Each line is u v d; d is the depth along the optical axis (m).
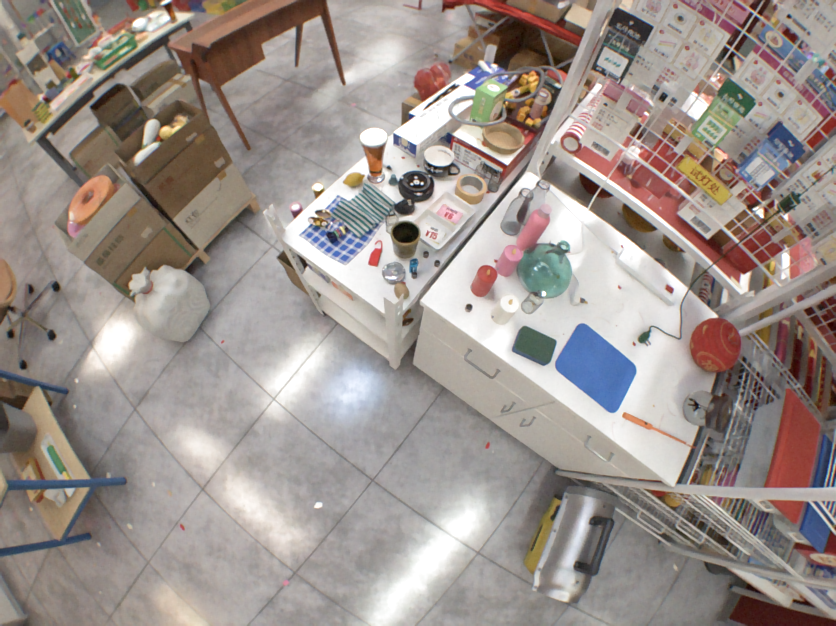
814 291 0.626
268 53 2.539
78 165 1.756
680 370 0.815
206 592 1.254
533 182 0.993
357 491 1.468
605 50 0.526
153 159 1.137
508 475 1.503
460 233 1.084
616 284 0.891
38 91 2.810
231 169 1.556
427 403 1.604
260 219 1.903
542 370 0.808
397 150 1.195
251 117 2.209
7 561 1.078
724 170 0.591
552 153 0.966
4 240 1.884
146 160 1.110
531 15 1.640
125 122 2.077
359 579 1.333
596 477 1.138
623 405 0.783
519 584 1.330
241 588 1.280
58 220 1.053
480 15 2.189
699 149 0.605
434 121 1.089
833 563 0.398
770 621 0.805
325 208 1.101
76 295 1.726
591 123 0.769
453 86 1.246
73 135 2.286
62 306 1.699
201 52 1.347
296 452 1.513
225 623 1.205
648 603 1.253
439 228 1.085
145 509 1.365
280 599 1.277
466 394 1.394
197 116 1.181
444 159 1.154
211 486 1.436
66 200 1.995
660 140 0.668
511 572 1.351
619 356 0.820
